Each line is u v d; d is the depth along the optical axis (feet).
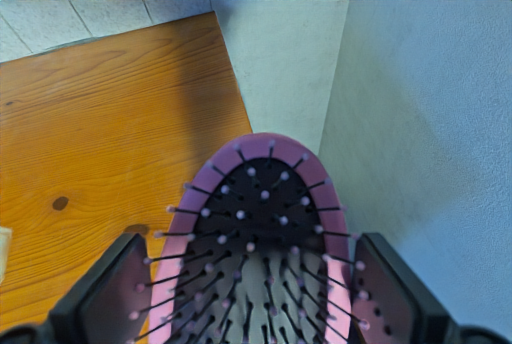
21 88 1.377
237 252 0.332
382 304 0.259
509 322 1.129
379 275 0.264
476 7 0.935
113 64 1.398
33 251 0.958
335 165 2.646
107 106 1.260
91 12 1.398
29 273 0.922
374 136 1.807
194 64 1.343
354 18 1.694
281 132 2.614
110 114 1.235
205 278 0.337
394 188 1.731
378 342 0.269
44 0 1.306
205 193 0.311
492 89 0.958
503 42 0.878
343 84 2.056
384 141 1.707
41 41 1.452
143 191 1.030
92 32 1.477
